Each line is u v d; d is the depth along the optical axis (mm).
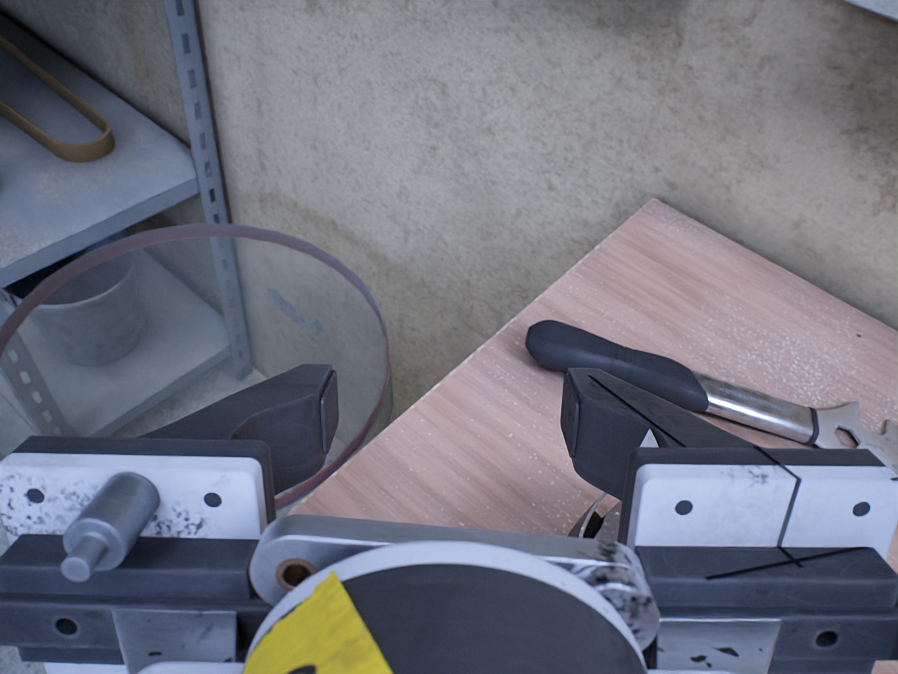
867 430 425
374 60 721
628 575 88
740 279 517
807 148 483
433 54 664
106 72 1159
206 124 989
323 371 175
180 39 880
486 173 703
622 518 118
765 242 543
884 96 434
